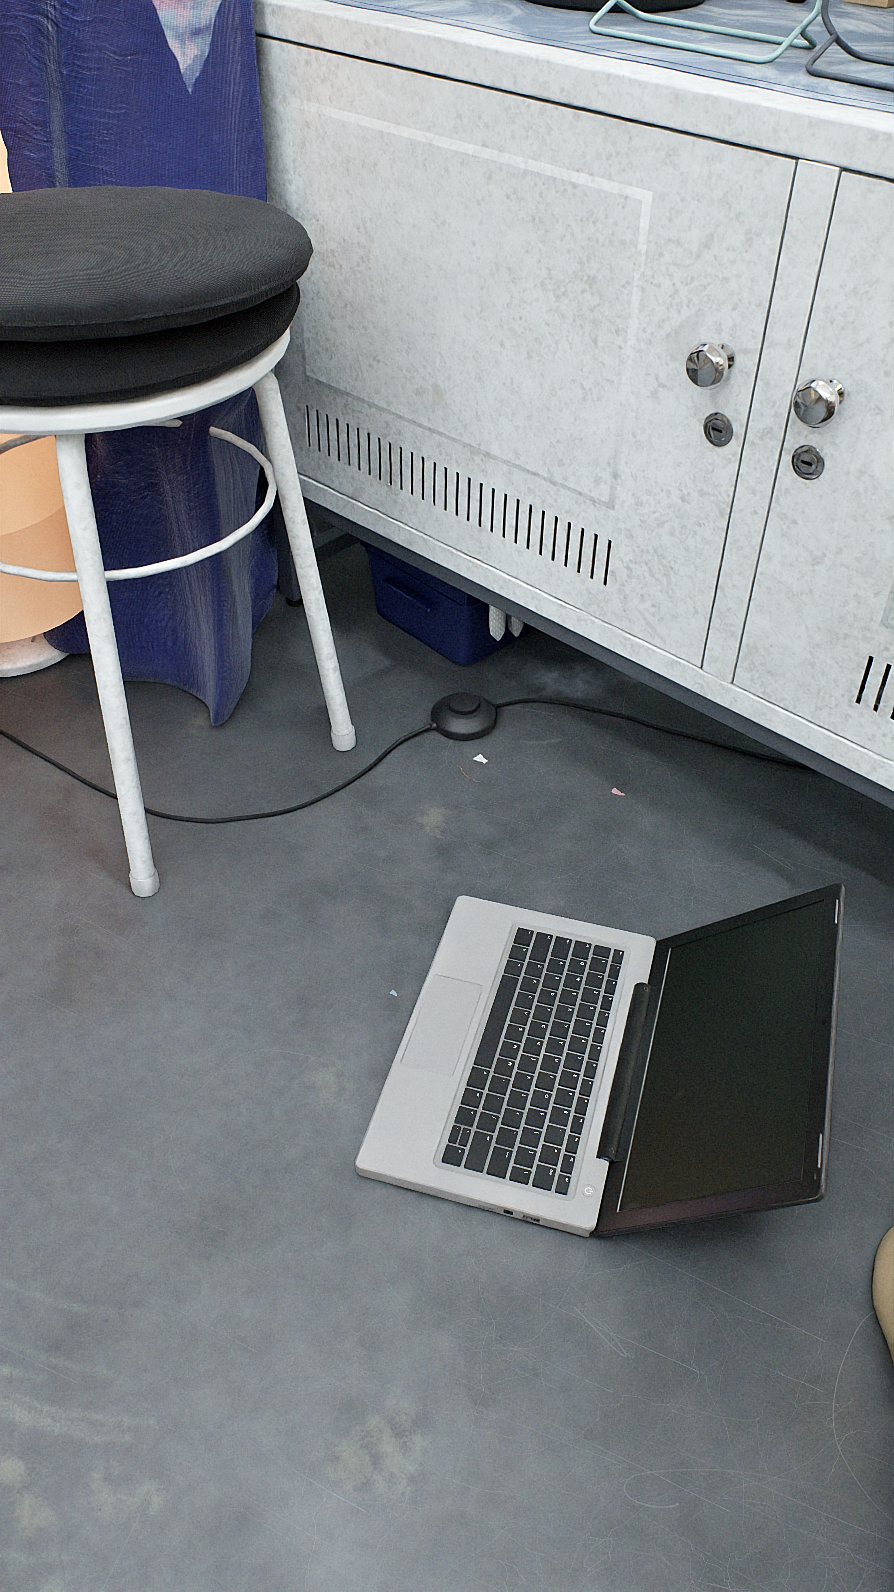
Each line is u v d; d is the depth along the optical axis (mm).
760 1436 780
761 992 943
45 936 1084
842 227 803
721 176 843
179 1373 804
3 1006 1026
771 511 946
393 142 1020
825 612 957
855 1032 1020
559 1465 766
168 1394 794
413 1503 748
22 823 1192
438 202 1018
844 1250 875
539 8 1023
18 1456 765
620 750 1289
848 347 840
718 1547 733
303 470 1325
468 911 1095
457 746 1290
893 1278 823
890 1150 937
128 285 816
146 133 1104
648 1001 1020
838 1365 815
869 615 932
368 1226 883
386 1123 931
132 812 1067
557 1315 837
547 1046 987
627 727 1318
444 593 1335
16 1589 711
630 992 1029
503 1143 920
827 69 867
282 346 959
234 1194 901
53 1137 934
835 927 940
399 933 1093
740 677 1048
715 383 892
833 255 816
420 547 1252
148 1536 733
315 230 1132
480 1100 948
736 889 1140
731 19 1001
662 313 927
